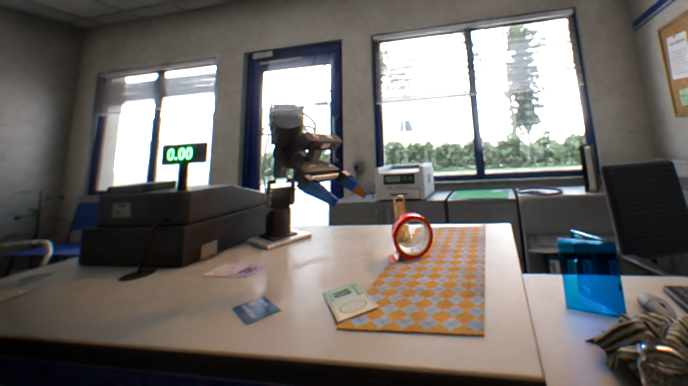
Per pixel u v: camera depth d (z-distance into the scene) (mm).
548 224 2344
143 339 477
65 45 3613
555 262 2030
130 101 3503
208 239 860
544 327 716
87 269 819
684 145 1973
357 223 2244
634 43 2473
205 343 457
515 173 2554
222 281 682
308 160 690
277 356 418
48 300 641
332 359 404
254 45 3241
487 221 2063
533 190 2131
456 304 516
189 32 3455
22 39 3280
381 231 1006
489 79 2697
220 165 3086
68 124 3571
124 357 464
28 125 3261
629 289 865
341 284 628
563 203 2346
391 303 533
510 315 479
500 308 501
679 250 1471
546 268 2173
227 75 3249
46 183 3349
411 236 919
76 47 3709
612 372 569
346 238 952
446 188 2591
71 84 3631
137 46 3583
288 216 987
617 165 1571
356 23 3031
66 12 3377
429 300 535
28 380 551
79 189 3410
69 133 3572
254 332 477
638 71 2433
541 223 2355
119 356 466
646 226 1485
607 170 1550
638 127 2368
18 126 3191
